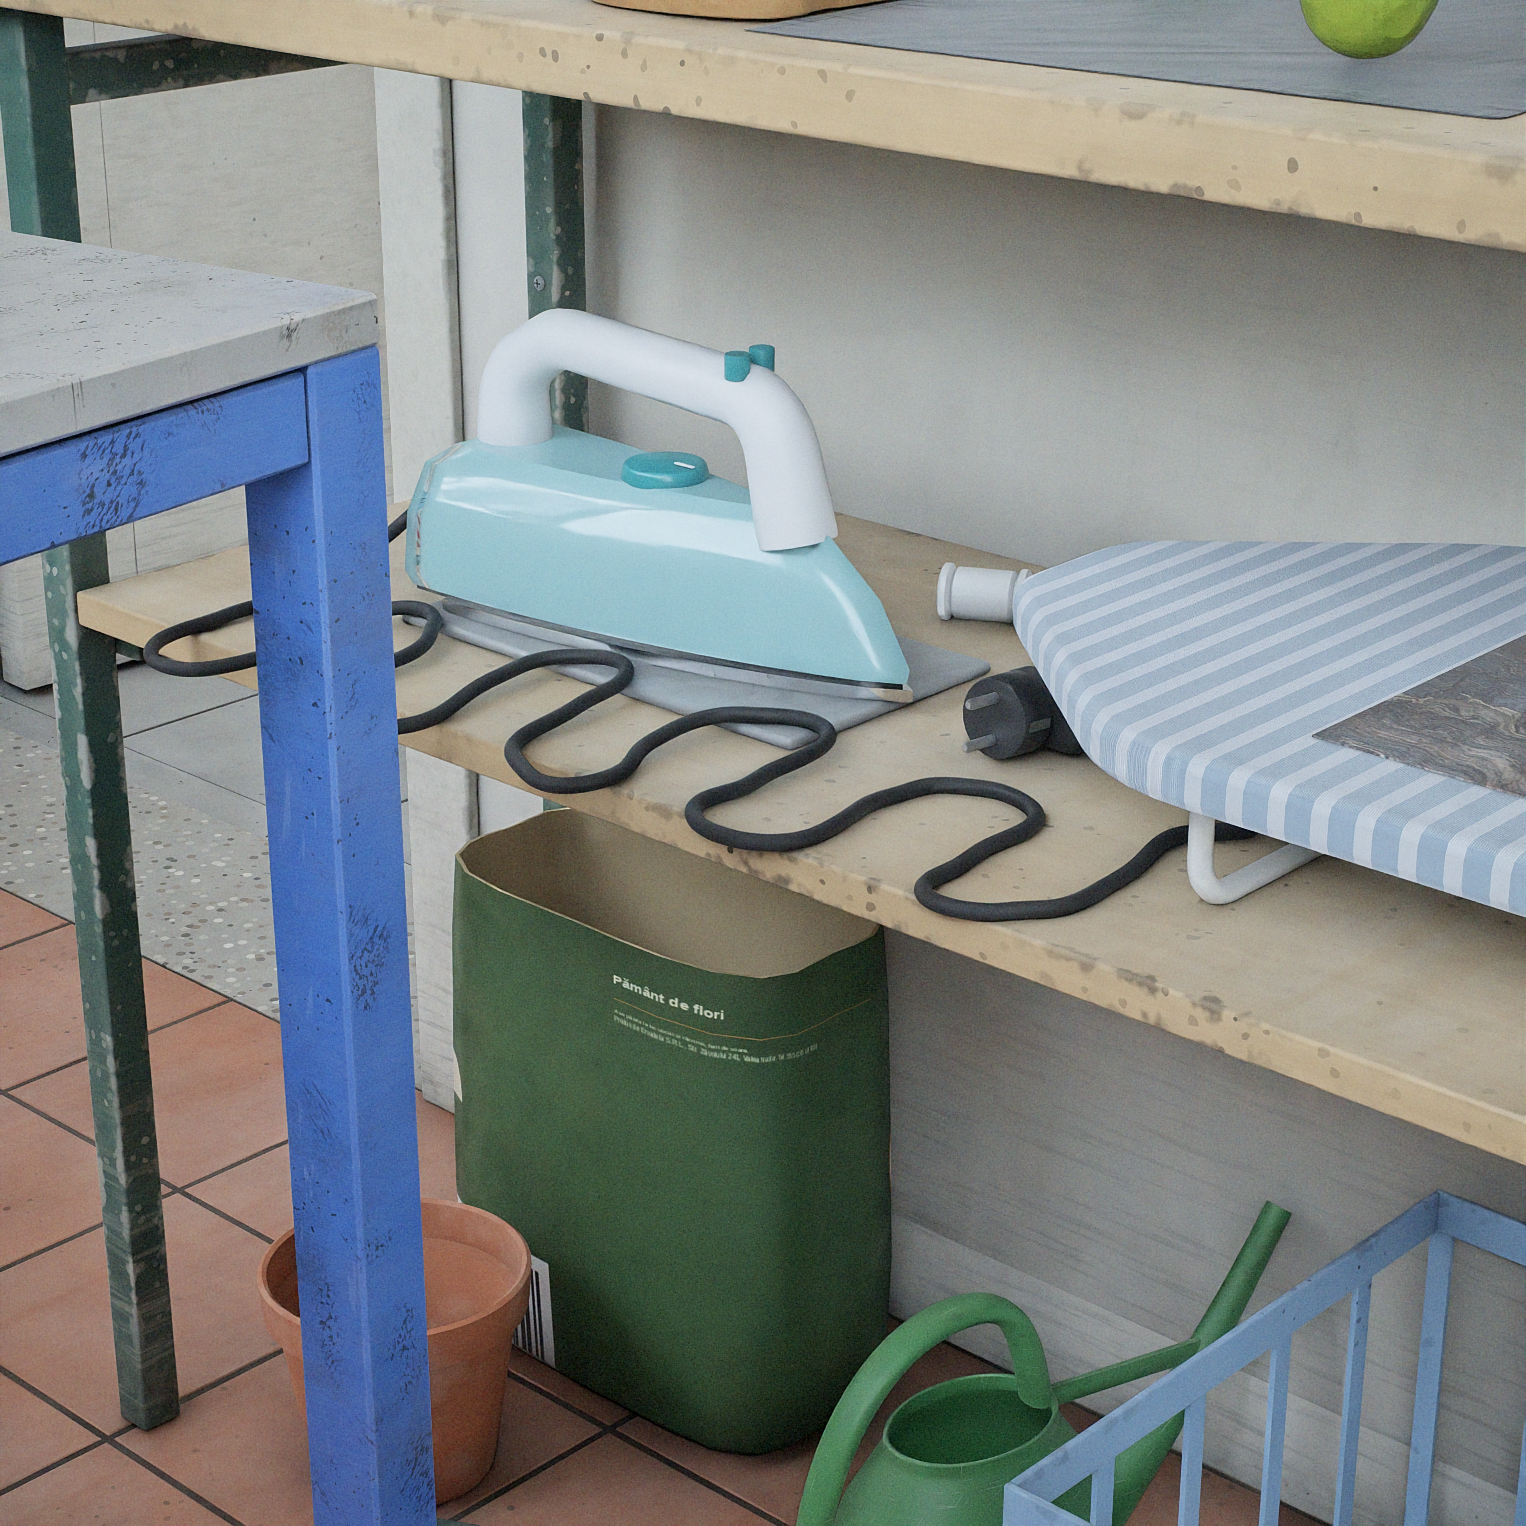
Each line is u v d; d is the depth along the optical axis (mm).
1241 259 1466
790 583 1385
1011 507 1608
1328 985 1120
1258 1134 1609
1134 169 1004
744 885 1749
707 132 1685
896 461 1655
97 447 829
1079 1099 1691
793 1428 1697
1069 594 1283
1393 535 1450
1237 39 1123
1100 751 1149
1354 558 1326
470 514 1476
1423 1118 1054
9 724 2774
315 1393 1035
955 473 1629
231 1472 1696
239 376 866
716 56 1119
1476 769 1095
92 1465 1703
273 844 962
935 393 1623
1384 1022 1092
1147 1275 1692
